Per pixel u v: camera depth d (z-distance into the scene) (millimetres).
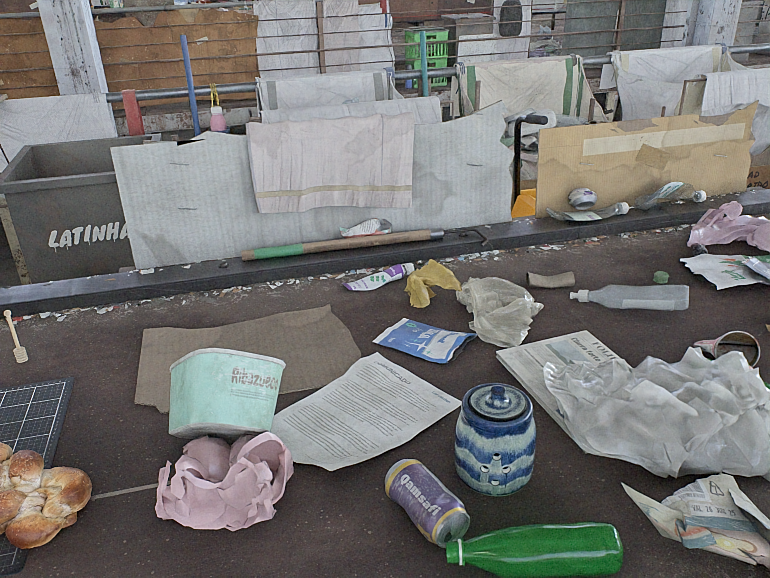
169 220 1577
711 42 7626
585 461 1012
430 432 1081
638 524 901
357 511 936
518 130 2440
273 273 1566
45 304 1463
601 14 7888
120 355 1311
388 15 7398
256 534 905
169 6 6678
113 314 1459
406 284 1545
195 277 1530
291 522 922
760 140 2977
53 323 1431
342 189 1631
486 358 1266
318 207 1656
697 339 1303
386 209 1702
